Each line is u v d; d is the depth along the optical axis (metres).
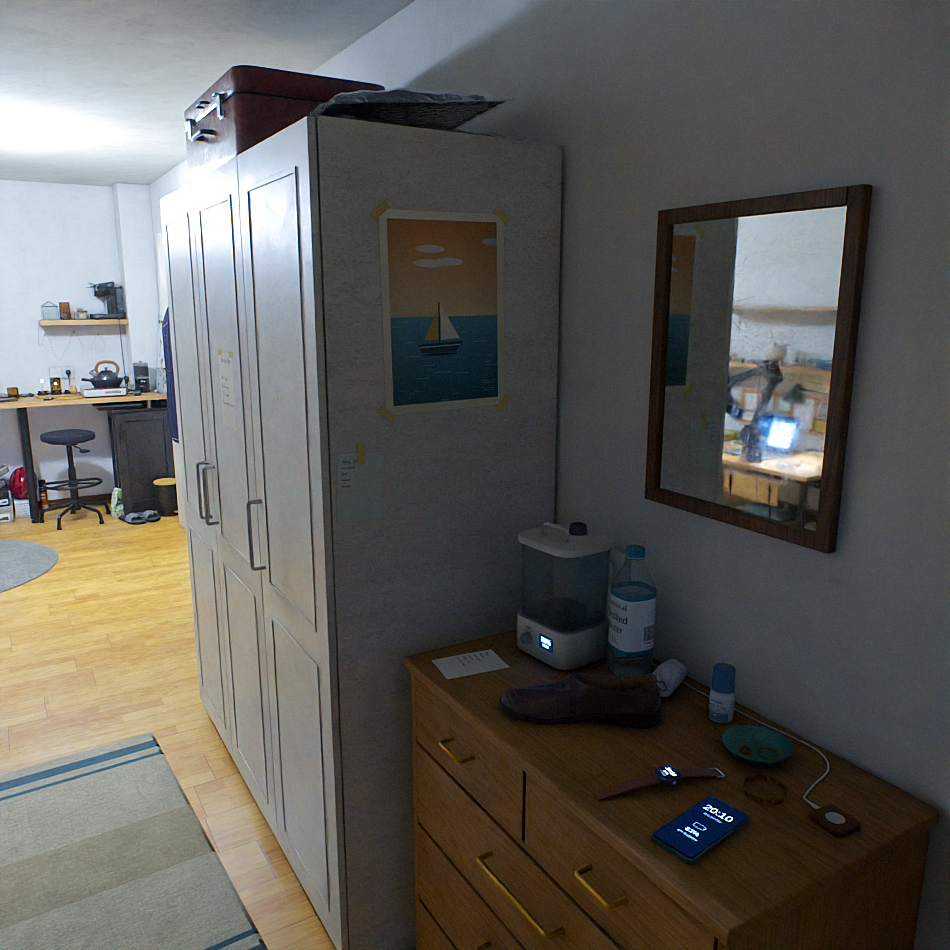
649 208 1.607
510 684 1.593
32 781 2.713
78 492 6.413
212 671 2.876
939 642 1.193
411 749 1.897
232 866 2.317
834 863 1.085
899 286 1.186
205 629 2.901
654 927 1.106
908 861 1.191
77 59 2.880
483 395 1.815
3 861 2.323
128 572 4.817
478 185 1.712
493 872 1.497
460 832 1.599
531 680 1.610
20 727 3.065
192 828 2.475
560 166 1.810
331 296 1.590
